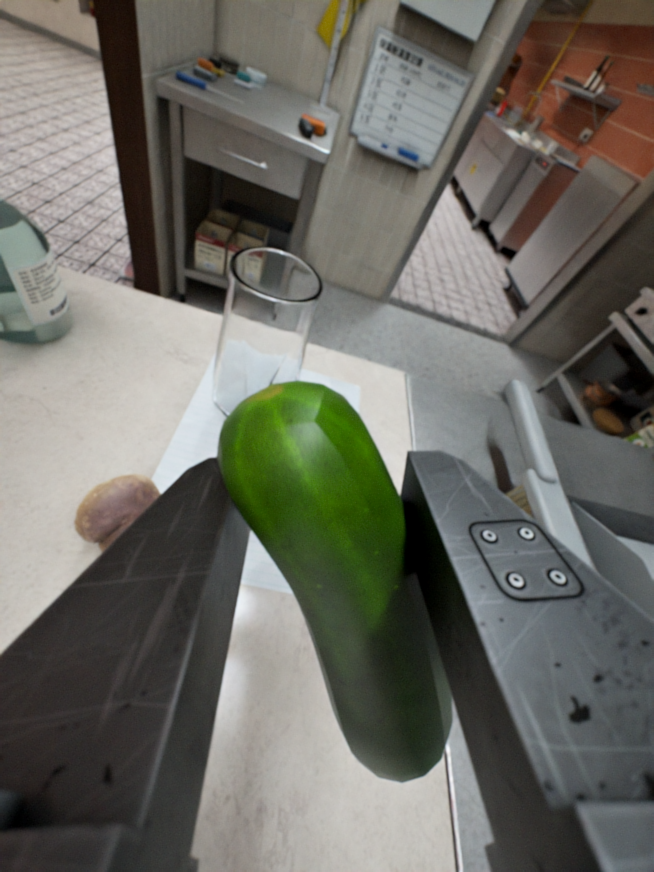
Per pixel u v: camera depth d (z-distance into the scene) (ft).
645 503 1.501
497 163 12.614
